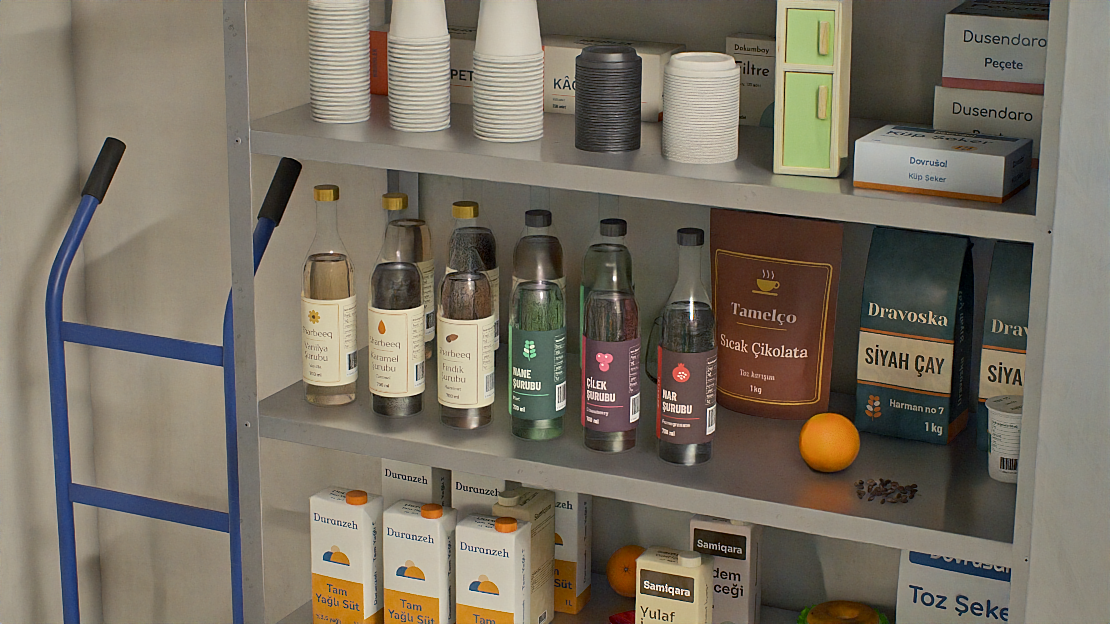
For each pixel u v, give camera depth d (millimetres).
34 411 3594
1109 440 2232
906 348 2895
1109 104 2148
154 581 3768
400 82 2881
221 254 3539
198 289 3576
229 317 3232
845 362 3120
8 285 3494
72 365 3670
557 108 3021
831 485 2764
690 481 2774
